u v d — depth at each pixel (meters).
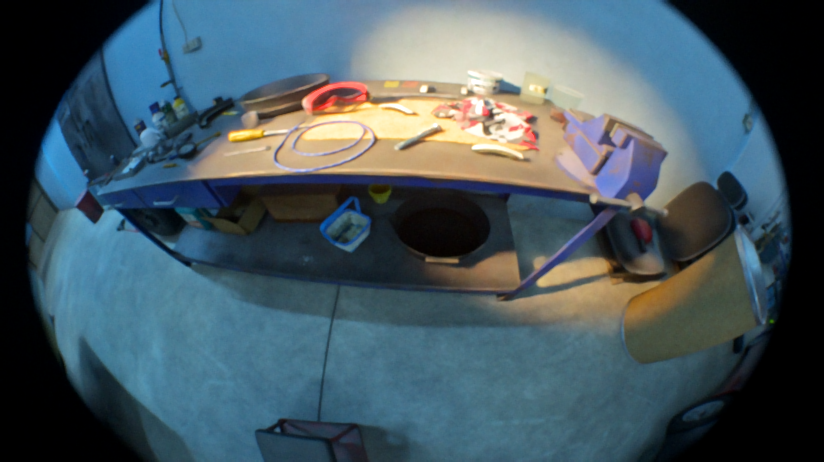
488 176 0.386
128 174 0.442
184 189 0.450
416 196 1.134
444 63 0.670
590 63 0.518
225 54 0.530
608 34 0.348
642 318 0.811
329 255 1.052
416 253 0.964
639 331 0.793
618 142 0.250
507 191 0.438
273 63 0.637
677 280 0.675
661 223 1.023
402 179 0.433
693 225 0.758
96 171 0.917
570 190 0.381
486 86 0.630
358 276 0.994
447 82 0.736
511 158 0.414
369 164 0.399
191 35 0.348
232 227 1.039
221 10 0.288
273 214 1.090
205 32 0.371
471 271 1.015
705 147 0.569
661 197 1.074
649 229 0.962
